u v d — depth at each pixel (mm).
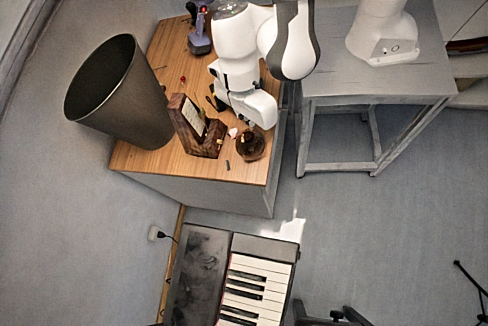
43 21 449
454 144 1045
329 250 1212
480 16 634
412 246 1065
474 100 974
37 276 633
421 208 1075
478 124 1010
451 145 1051
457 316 918
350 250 1176
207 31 802
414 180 1108
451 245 987
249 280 579
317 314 1176
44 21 457
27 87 505
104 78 620
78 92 574
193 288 601
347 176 1240
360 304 1111
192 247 620
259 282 571
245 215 1393
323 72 608
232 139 691
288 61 359
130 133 627
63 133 651
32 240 608
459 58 859
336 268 1185
